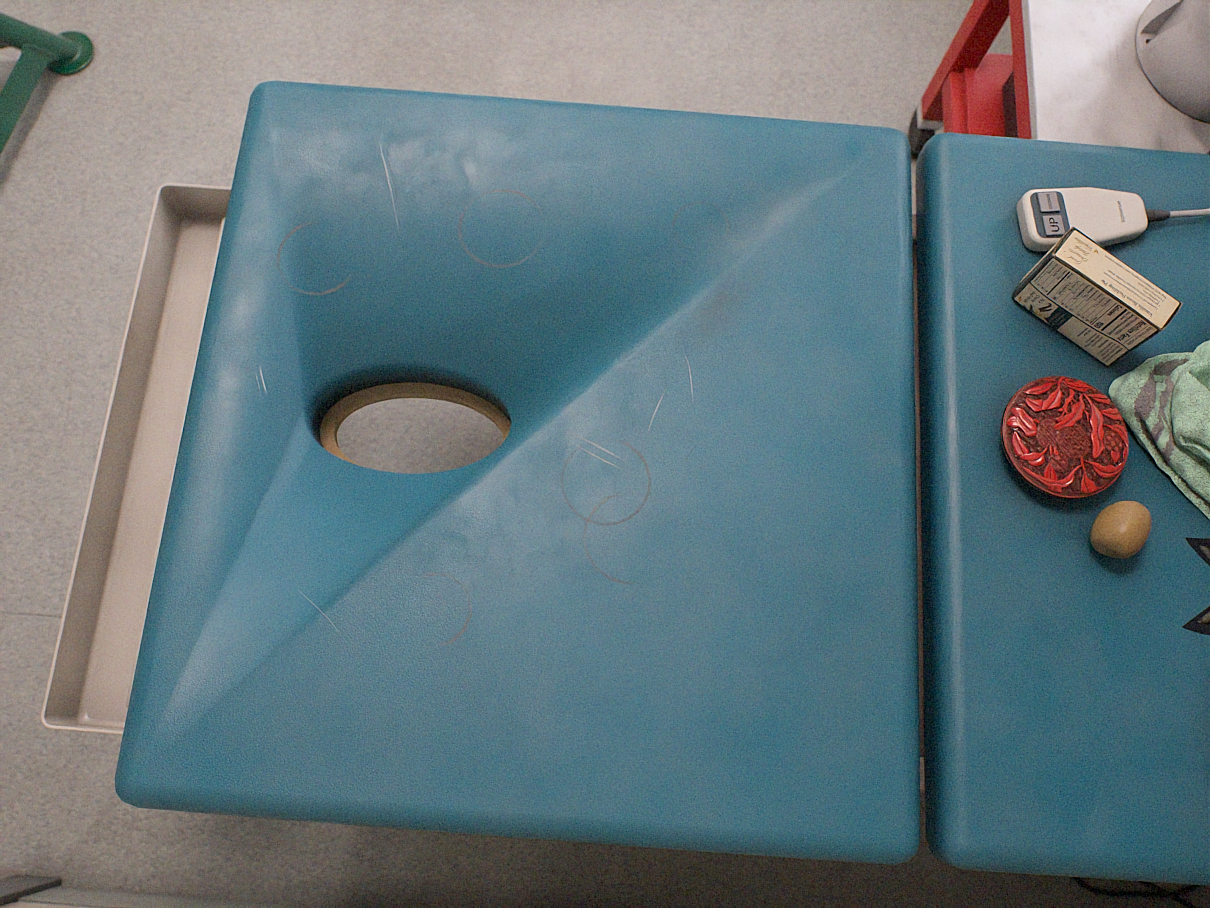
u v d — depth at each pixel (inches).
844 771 30.29
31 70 59.94
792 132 36.45
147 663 30.72
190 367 41.95
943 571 32.35
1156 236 35.65
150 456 40.84
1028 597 31.91
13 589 53.64
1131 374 33.44
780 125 36.58
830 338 34.23
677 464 32.85
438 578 31.61
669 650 31.17
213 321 33.92
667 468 32.80
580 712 30.58
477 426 56.84
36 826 50.36
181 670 30.63
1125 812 30.14
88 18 63.83
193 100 62.32
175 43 63.45
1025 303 34.31
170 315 42.58
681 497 32.54
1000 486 32.91
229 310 33.97
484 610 31.37
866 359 34.04
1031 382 32.95
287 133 35.93
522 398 33.35
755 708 30.74
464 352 33.75
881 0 65.71
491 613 31.35
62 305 58.28
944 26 65.26
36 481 55.32
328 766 29.96
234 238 34.74
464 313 34.15
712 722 30.60
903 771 30.35
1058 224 34.62
